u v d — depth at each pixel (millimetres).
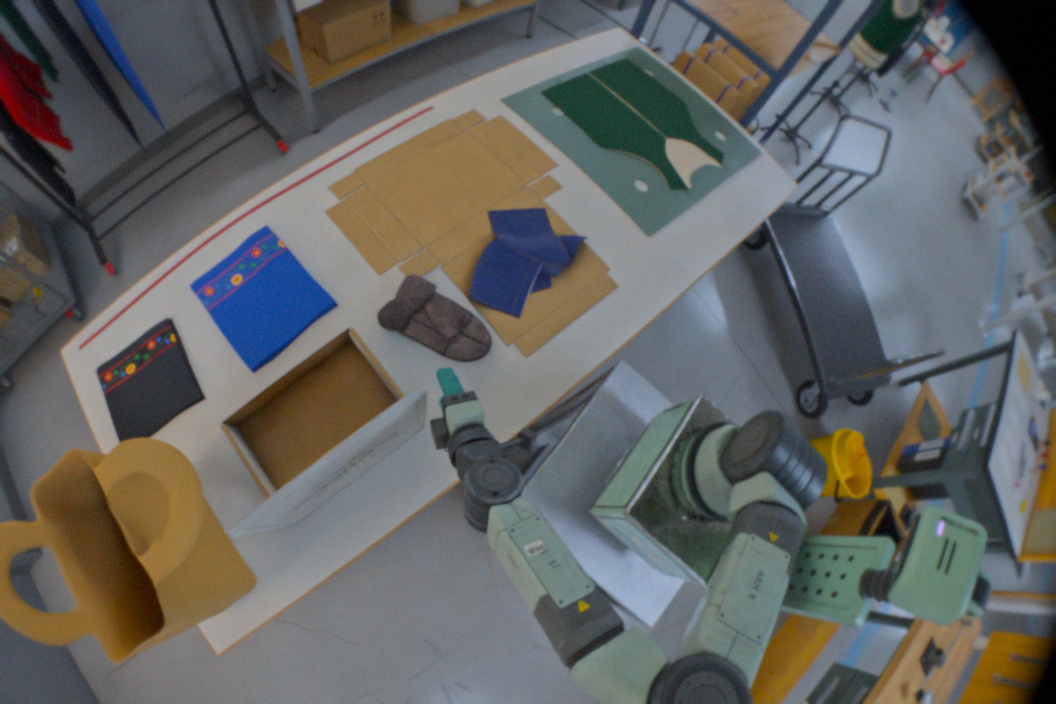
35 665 1349
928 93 2703
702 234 1017
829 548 403
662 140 1072
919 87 2723
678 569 632
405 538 1731
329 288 978
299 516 808
